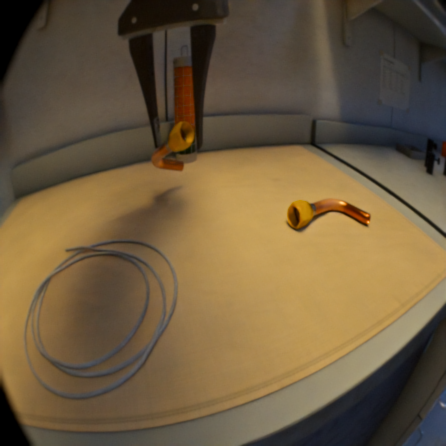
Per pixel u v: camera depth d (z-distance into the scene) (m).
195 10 0.197
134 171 0.460
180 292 0.214
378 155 0.626
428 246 0.272
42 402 0.108
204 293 0.214
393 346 0.164
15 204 0.372
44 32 0.312
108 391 0.133
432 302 0.195
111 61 0.422
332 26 0.559
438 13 0.647
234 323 0.190
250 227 0.300
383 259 0.252
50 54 0.344
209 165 0.474
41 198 0.382
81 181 0.436
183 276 0.230
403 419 0.389
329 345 0.172
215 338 0.178
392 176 0.490
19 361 0.124
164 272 0.233
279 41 0.537
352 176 0.462
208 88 0.528
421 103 0.788
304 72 0.589
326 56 0.590
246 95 0.564
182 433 0.122
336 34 0.572
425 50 0.659
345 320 0.189
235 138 0.570
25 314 0.164
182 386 0.146
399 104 0.743
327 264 0.247
